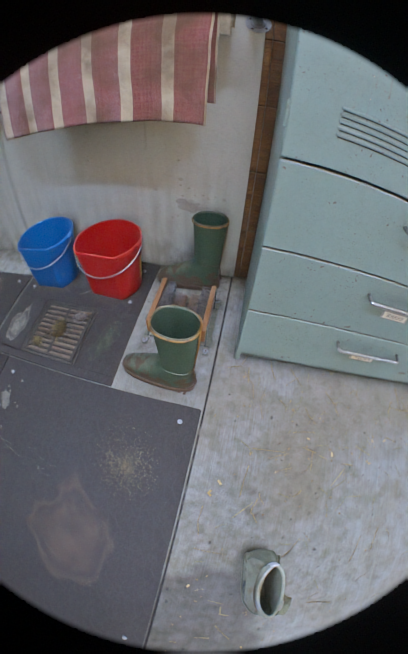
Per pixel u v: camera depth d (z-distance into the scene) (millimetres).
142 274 1402
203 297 1212
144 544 732
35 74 455
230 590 645
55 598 544
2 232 1427
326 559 693
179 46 410
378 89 288
